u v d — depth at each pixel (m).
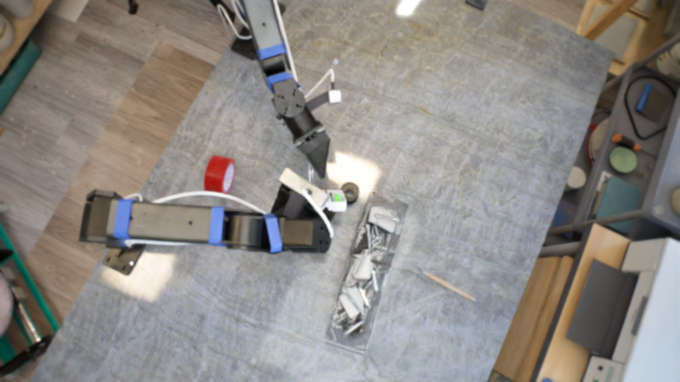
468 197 1.110
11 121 1.950
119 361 1.006
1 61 1.793
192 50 2.045
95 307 1.028
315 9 1.200
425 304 1.055
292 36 1.182
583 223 1.418
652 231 1.464
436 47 1.189
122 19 2.066
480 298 1.062
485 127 1.149
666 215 1.120
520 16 1.218
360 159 1.120
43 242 1.849
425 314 1.050
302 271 1.061
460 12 1.213
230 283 1.050
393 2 1.212
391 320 1.045
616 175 1.498
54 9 2.063
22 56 1.919
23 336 1.771
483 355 1.036
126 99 1.986
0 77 1.985
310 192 0.712
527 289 1.453
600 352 1.080
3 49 1.790
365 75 1.166
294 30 1.185
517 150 1.139
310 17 1.195
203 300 1.040
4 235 1.768
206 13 2.085
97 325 1.020
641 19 1.934
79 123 1.958
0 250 1.681
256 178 1.102
